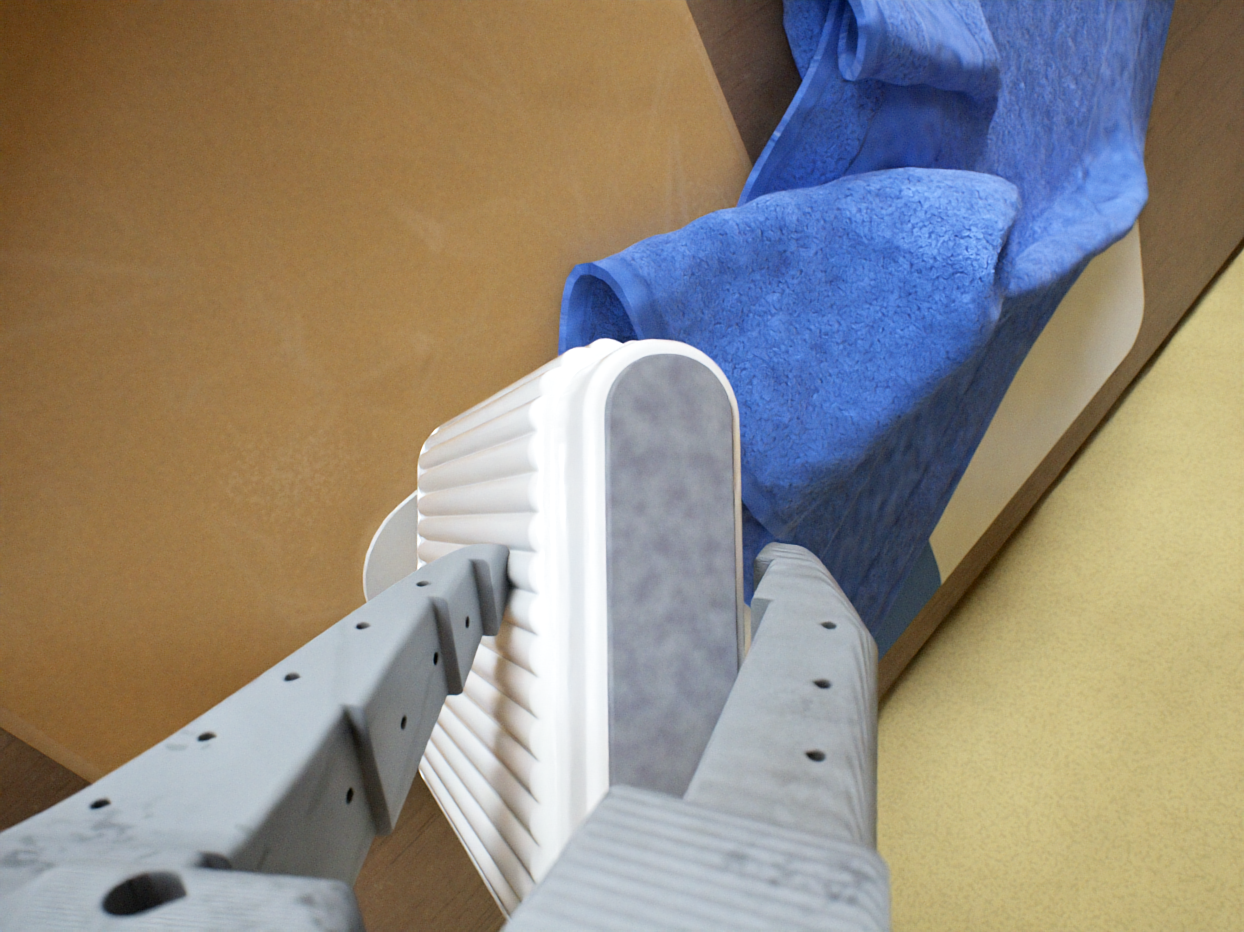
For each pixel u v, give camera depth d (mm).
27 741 234
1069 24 446
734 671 101
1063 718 471
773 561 106
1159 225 581
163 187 223
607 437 97
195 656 256
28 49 199
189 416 240
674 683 98
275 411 254
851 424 354
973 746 479
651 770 96
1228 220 652
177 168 224
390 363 272
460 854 338
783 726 77
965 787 464
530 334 301
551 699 107
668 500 99
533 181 287
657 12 301
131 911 51
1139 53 499
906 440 445
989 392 483
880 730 508
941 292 336
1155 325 615
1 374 211
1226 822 404
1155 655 477
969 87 363
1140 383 630
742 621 103
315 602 276
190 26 218
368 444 274
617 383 98
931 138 365
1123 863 408
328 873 80
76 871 51
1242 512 521
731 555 102
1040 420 537
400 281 268
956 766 475
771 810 68
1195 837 404
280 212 242
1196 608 488
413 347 276
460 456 153
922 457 457
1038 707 481
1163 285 607
